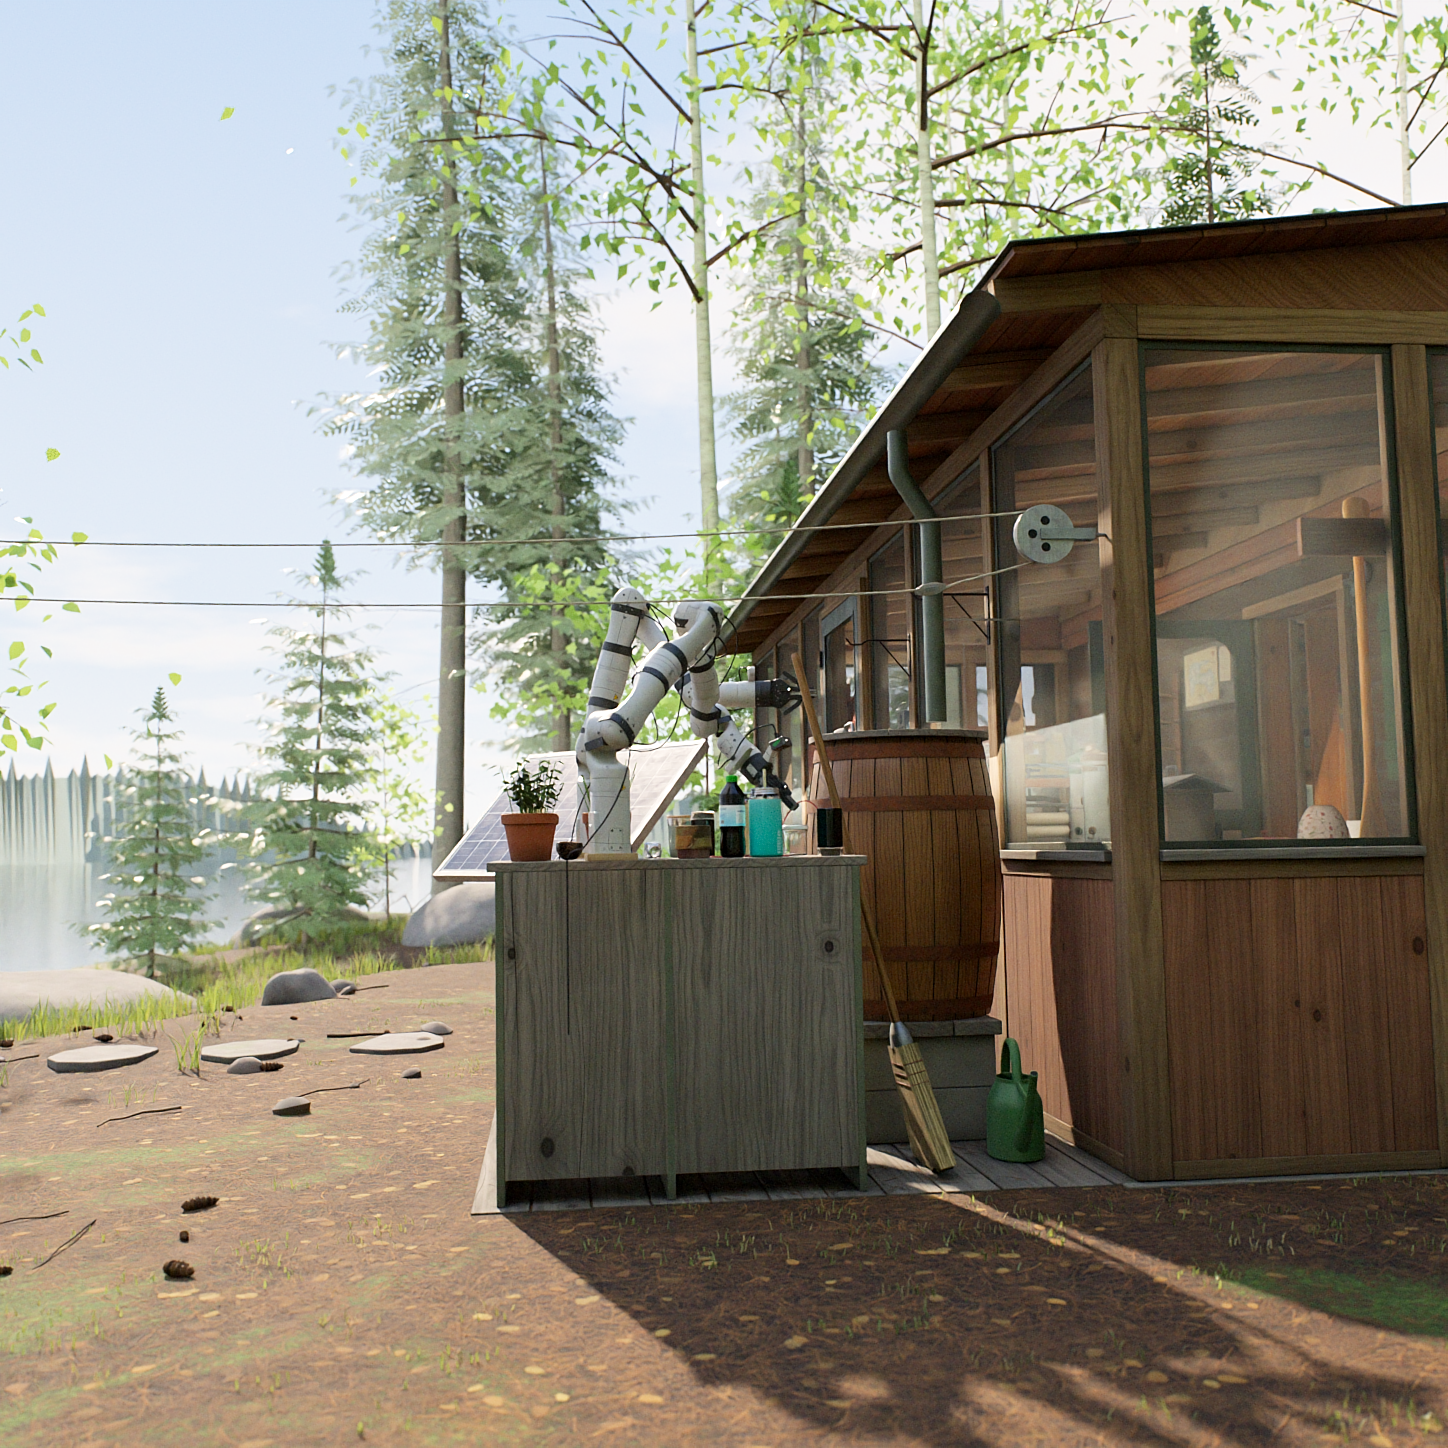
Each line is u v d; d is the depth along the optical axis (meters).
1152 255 3.655
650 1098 3.429
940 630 4.370
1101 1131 3.755
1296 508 7.168
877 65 14.943
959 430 4.889
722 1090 3.449
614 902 3.459
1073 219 15.164
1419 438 3.752
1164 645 8.832
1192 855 3.571
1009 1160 3.747
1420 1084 3.609
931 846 4.046
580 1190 3.530
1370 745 3.826
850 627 9.751
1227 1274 2.766
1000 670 4.605
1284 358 4.791
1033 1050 4.287
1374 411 5.712
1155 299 3.708
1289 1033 3.584
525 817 3.495
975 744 4.209
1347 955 3.617
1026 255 3.538
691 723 3.767
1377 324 3.767
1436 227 3.731
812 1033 3.483
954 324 3.804
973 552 7.373
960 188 14.754
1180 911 3.580
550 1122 3.399
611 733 3.300
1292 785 7.630
